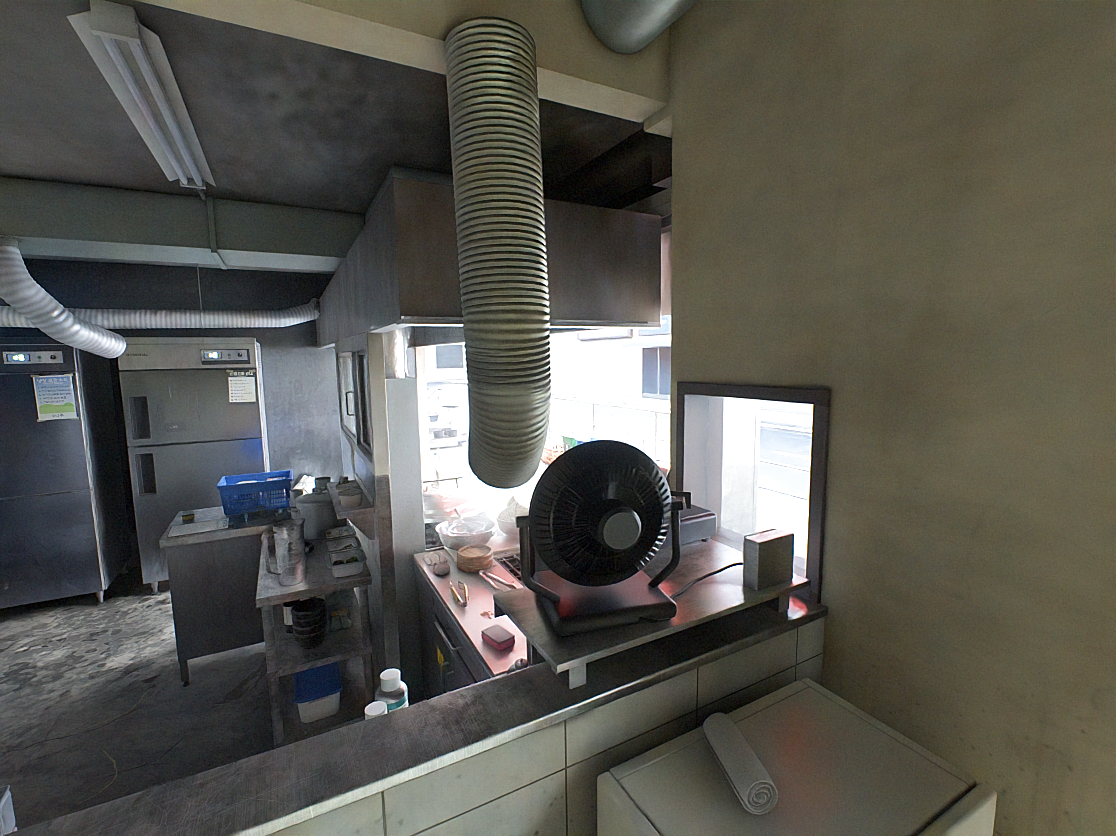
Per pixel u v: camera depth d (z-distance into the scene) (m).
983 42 0.718
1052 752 0.702
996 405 0.736
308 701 2.219
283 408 4.952
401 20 0.981
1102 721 0.655
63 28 1.255
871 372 0.892
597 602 0.829
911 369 0.834
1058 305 0.668
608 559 0.841
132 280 4.319
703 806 0.659
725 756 0.695
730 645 0.870
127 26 1.185
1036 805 0.721
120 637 3.336
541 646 0.766
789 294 1.025
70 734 2.460
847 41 0.887
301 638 2.226
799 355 1.014
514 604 0.898
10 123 1.747
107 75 1.381
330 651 2.241
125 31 1.185
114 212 2.417
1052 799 0.705
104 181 2.336
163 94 1.518
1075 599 0.672
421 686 2.721
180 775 2.213
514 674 0.797
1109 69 0.611
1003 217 0.713
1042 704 0.709
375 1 0.957
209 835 0.528
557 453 8.441
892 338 0.857
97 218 2.390
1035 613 0.711
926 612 0.837
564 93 1.236
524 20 1.096
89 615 3.630
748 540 0.941
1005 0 0.693
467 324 1.053
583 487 0.806
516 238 1.008
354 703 2.377
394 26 0.976
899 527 0.867
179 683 2.853
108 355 2.778
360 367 2.632
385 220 1.591
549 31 1.125
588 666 0.815
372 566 2.428
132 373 3.692
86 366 3.728
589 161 2.208
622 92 1.235
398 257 1.475
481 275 1.014
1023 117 0.686
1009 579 0.735
